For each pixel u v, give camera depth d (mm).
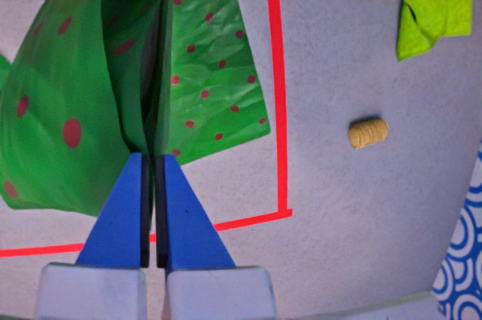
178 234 65
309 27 342
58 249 411
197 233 66
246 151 389
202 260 60
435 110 405
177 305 51
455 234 516
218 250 63
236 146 385
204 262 60
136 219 68
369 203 448
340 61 361
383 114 395
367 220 461
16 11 300
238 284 54
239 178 401
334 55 358
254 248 448
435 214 486
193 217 70
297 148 396
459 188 474
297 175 411
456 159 447
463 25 359
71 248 413
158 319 485
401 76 378
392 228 478
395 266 521
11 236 397
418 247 513
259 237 441
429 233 503
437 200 474
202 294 52
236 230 431
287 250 459
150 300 466
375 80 375
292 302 510
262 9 330
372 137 372
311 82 366
